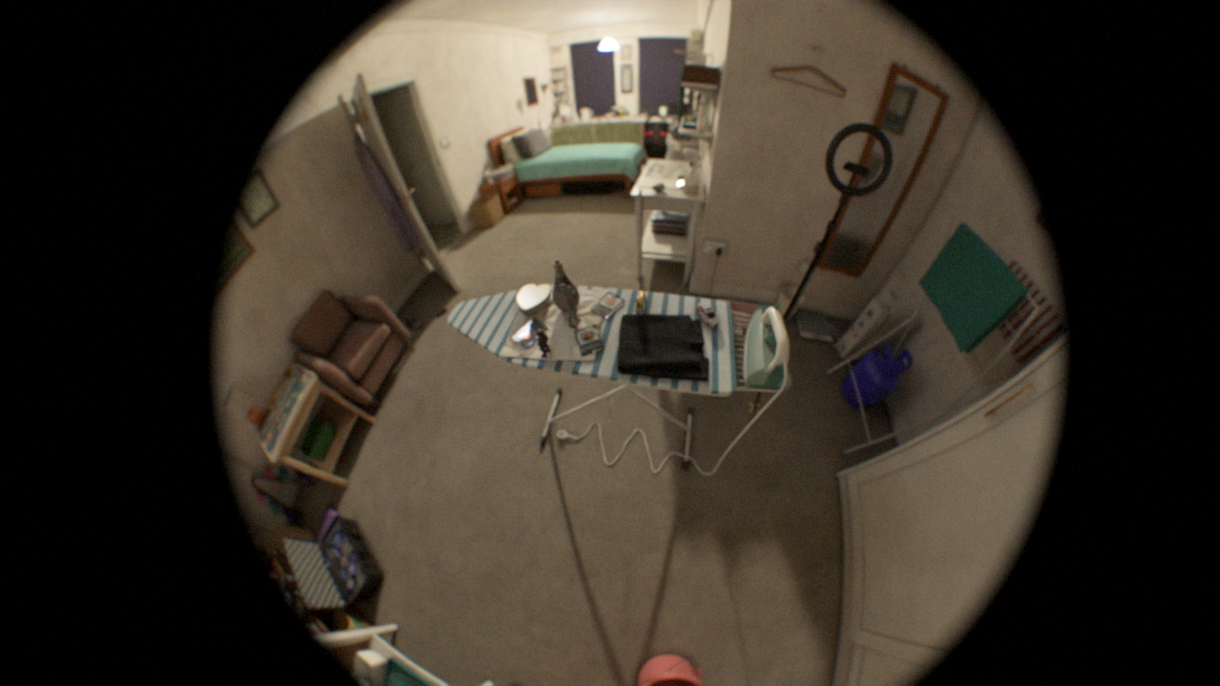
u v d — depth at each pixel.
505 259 2.453
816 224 1.394
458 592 0.867
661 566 1.019
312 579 0.481
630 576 0.992
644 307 0.779
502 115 2.757
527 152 2.951
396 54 0.949
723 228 1.588
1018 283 0.322
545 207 3.188
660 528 1.127
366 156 1.118
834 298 1.818
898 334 1.303
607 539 1.096
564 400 1.540
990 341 0.664
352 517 0.974
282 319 0.909
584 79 3.581
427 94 1.528
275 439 0.647
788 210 1.377
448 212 3.033
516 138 2.814
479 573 0.945
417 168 2.420
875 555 0.746
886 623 0.499
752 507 1.164
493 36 1.836
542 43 2.771
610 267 2.294
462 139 2.273
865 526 0.880
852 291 1.715
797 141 1.035
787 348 0.534
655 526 1.134
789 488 1.204
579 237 2.635
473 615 0.808
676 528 1.125
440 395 1.542
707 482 1.255
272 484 0.731
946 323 0.656
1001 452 0.339
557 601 0.906
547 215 3.022
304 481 0.925
